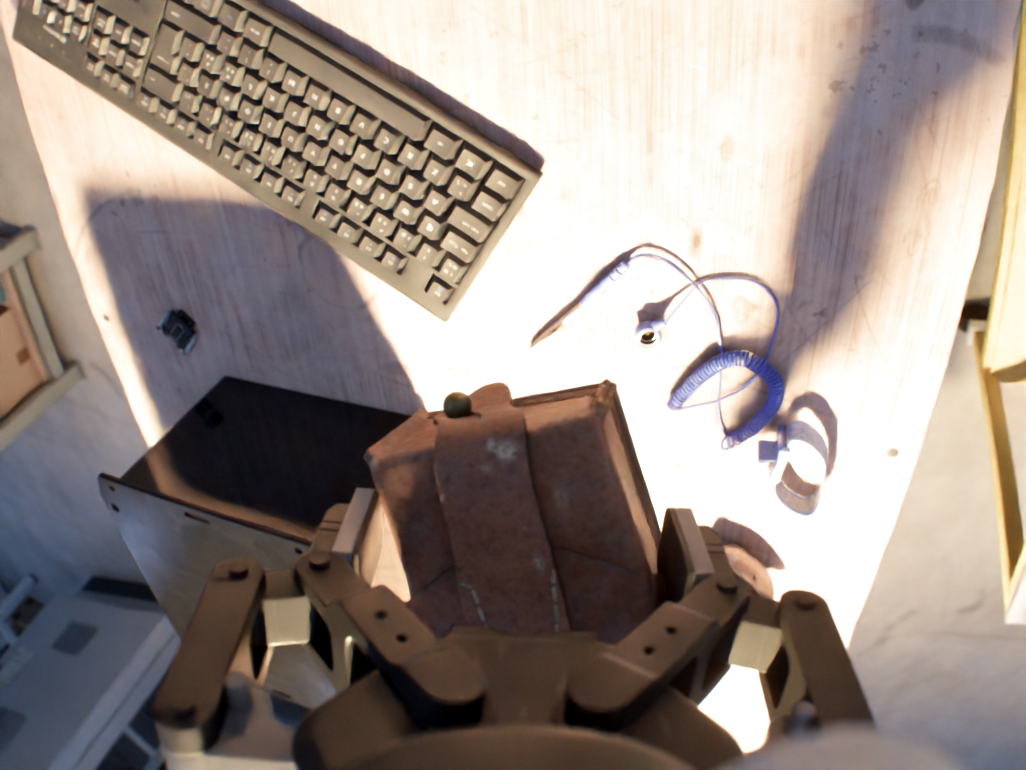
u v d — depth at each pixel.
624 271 0.516
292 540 0.534
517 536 0.210
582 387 0.247
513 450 0.207
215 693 0.140
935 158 0.406
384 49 0.484
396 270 0.561
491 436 0.209
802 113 0.420
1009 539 0.840
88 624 2.855
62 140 0.628
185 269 0.669
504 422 0.210
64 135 0.624
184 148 0.561
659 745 0.138
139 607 2.985
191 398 0.778
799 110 0.420
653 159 0.470
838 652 0.163
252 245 0.624
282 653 0.656
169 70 0.524
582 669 0.146
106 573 3.241
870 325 0.483
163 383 0.782
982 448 1.413
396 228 0.550
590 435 0.204
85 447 2.615
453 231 0.530
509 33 0.451
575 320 0.561
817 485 0.573
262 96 0.521
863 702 0.147
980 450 1.417
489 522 0.212
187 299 0.691
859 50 0.387
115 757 2.416
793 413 0.543
